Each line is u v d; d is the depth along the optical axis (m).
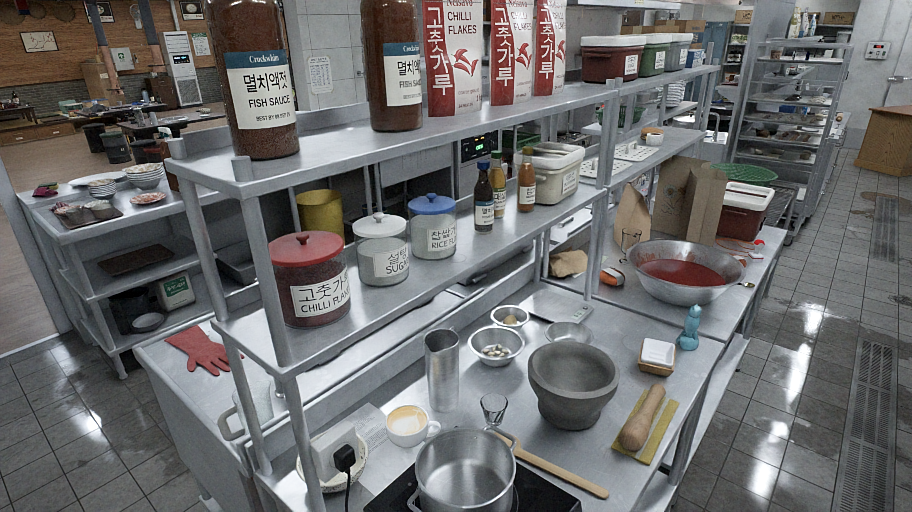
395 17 0.828
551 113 1.184
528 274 1.867
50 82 10.492
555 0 1.298
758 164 4.488
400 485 0.989
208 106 12.688
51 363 2.849
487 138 4.690
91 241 2.891
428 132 0.913
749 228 2.154
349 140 0.864
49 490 2.037
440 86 1.034
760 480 2.028
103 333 2.574
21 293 3.645
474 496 0.958
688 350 1.479
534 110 1.125
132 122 6.262
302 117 0.941
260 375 1.414
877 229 4.442
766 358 2.770
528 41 1.187
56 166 7.276
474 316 1.648
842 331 2.987
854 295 3.376
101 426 2.384
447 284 1.045
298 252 0.844
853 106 7.134
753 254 2.013
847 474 2.036
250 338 0.855
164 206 2.614
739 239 2.199
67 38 10.512
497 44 1.131
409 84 0.885
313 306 0.856
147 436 2.321
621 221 2.125
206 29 12.684
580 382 1.286
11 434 2.331
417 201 1.122
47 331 3.163
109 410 2.485
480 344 1.499
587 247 2.173
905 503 1.894
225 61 0.678
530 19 1.201
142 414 2.458
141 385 2.662
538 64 1.300
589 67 1.582
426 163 4.163
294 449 1.161
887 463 2.077
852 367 2.672
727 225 2.209
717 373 2.331
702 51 2.188
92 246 2.902
